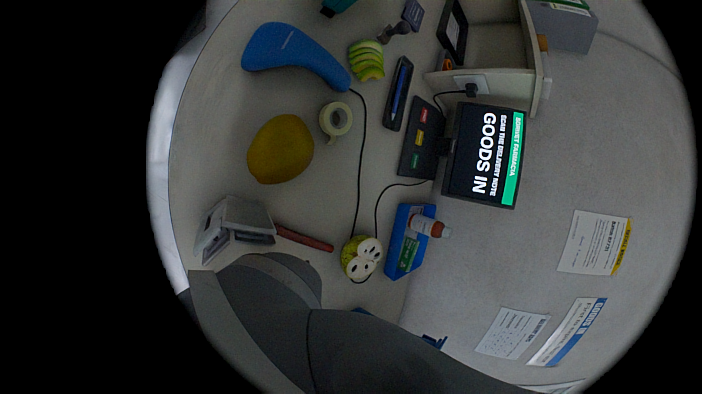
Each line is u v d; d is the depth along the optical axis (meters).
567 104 0.413
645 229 0.166
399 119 0.378
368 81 0.291
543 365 0.200
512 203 0.397
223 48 0.058
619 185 0.280
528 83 0.326
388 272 0.412
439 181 0.615
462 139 0.454
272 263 0.061
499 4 0.445
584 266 0.300
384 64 0.315
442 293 0.527
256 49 0.088
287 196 0.195
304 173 0.218
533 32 0.281
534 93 0.342
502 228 0.478
